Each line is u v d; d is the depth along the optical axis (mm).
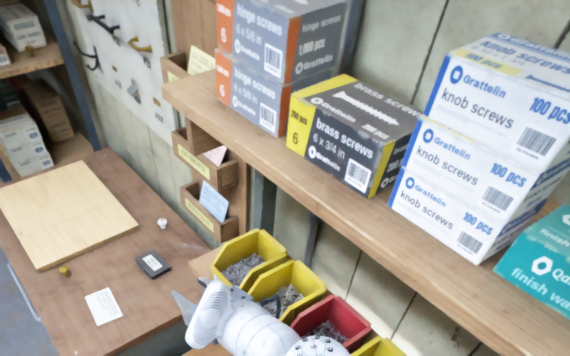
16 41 1440
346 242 771
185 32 839
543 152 286
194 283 1177
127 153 1590
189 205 1128
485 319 330
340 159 426
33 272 1212
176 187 1341
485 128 309
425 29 473
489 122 305
